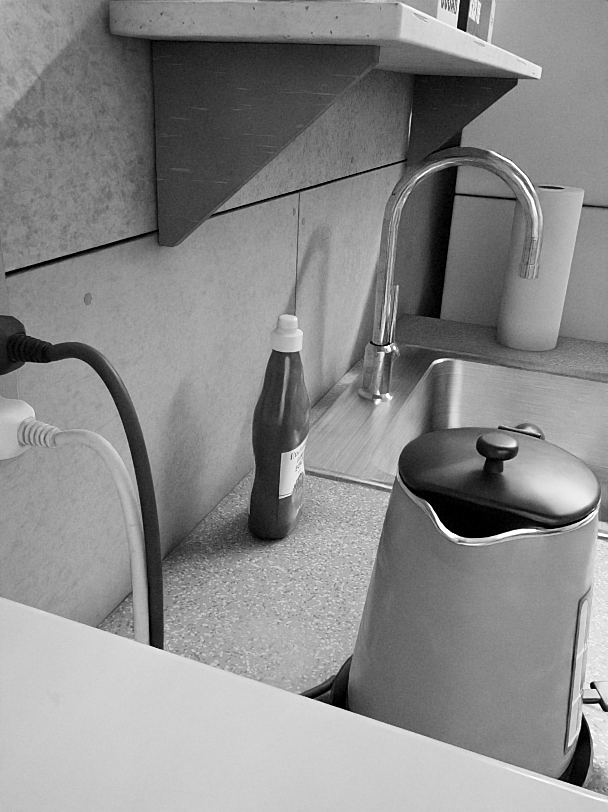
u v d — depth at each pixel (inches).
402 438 42.74
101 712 7.63
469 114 49.05
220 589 26.43
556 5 53.50
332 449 36.83
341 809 6.71
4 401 13.87
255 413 27.78
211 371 29.05
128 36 19.96
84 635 8.67
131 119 21.28
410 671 17.18
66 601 22.55
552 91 55.52
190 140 21.88
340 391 44.17
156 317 24.49
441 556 15.88
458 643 16.27
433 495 16.76
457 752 7.35
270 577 27.20
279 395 27.31
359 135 41.14
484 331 56.55
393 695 17.71
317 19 17.36
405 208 54.28
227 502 31.94
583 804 6.86
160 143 22.27
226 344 29.89
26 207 17.97
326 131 36.21
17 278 18.11
